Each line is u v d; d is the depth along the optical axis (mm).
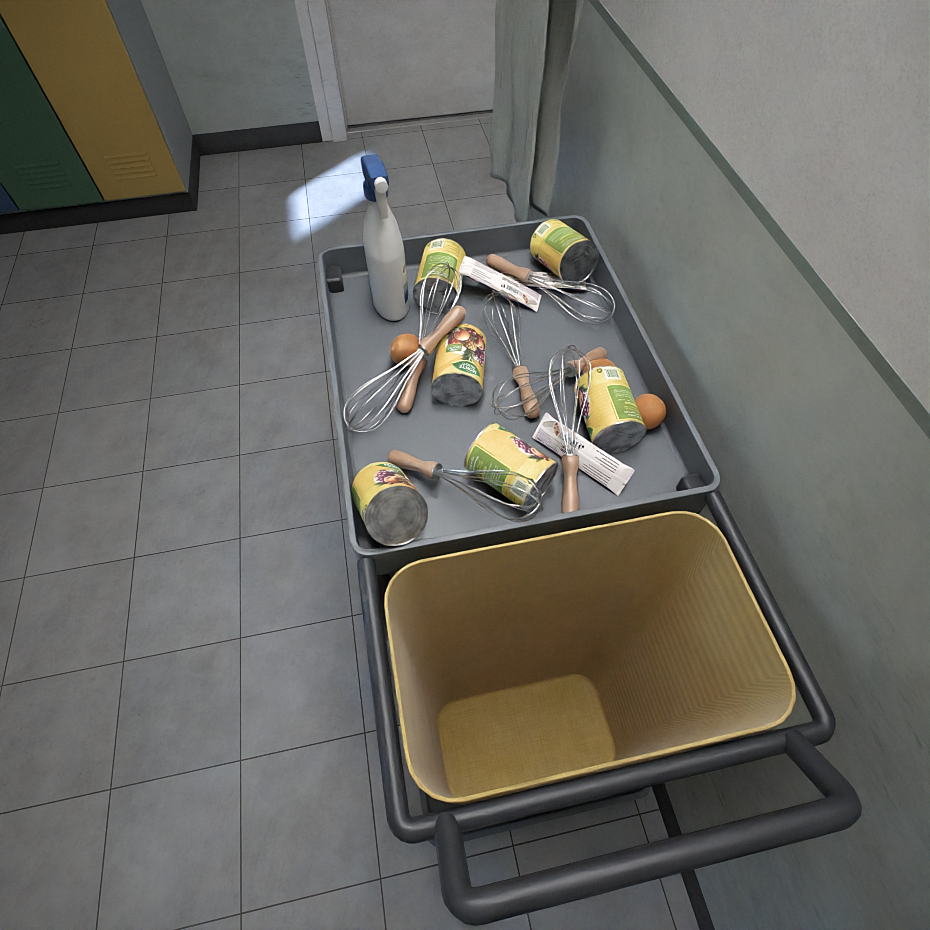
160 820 1351
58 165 2292
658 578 880
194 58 2500
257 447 1911
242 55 2526
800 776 788
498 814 563
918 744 581
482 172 2748
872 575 602
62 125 2192
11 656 1552
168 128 2375
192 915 1257
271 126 2785
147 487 1831
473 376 842
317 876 1294
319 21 2469
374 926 1247
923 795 586
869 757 652
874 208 526
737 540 717
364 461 843
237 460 1884
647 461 842
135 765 1412
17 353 2137
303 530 1749
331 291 1030
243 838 1332
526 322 993
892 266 518
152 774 1402
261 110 2720
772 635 654
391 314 977
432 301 887
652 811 1359
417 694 875
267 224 2541
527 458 755
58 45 1984
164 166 2375
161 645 1567
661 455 847
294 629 1589
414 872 1297
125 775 1401
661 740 979
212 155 2830
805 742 586
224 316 2237
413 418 884
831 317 596
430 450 853
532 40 948
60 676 1524
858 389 578
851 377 584
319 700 1491
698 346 853
